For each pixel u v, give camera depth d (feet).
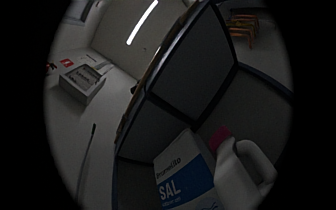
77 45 2.786
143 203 1.318
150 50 6.543
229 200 0.177
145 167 2.232
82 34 2.779
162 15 5.461
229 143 0.335
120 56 5.916
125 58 6.140
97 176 1.069
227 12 1.852
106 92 3.203
